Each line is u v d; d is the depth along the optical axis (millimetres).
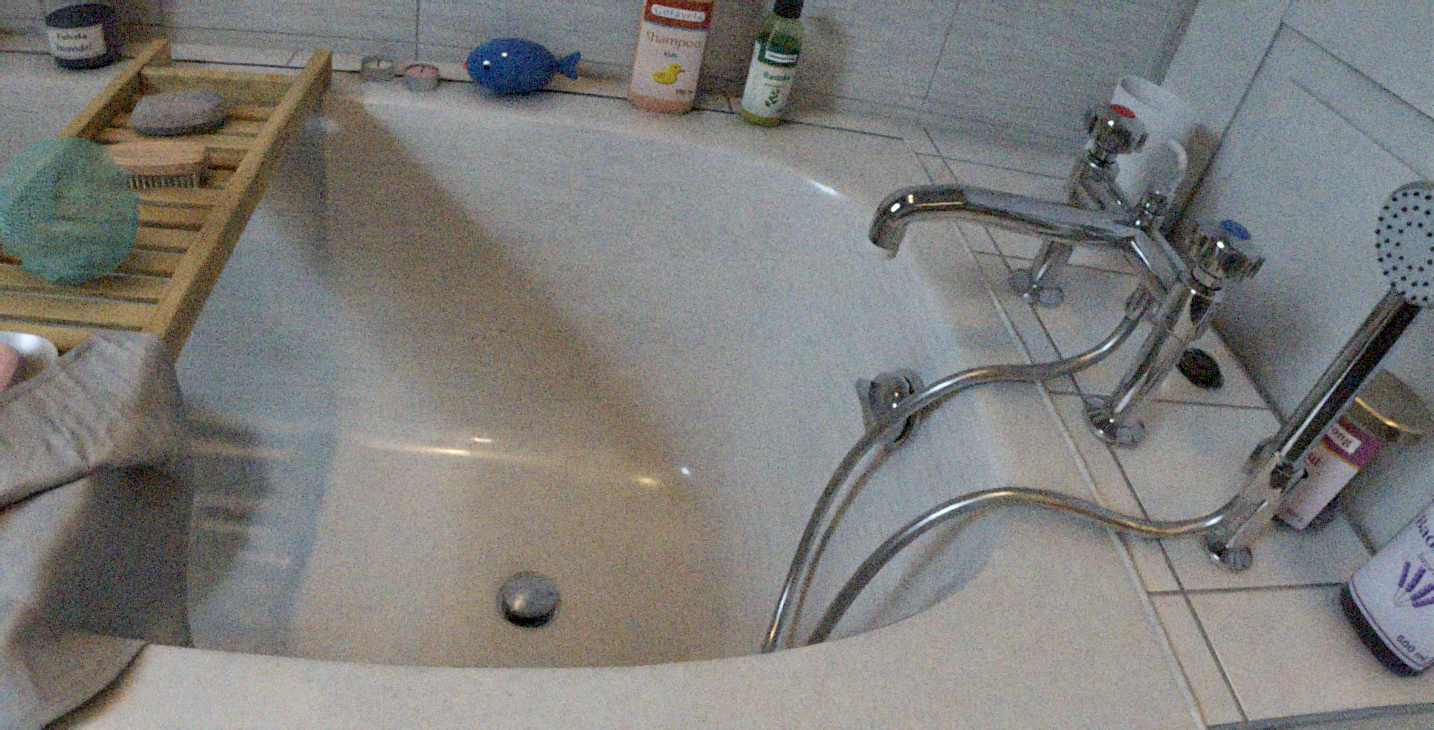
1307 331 767
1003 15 965
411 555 954
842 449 867
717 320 1007
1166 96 881
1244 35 863
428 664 858
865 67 1003
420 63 916
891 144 1000
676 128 928
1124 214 665
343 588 904
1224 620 536
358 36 932
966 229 878
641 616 950
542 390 1071
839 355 907
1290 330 790
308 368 1028
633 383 1065
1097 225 640
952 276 802
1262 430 711
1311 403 483
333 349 1021
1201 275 572
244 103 852
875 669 472
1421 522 502
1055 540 570
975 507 577
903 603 671
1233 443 689
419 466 1047
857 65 1001
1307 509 599
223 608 853
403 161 905
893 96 1030
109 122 735
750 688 452
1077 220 637
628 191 937
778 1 887
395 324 1013
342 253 958
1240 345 860
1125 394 646
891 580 718
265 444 1021
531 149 909
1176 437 681
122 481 467
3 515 400
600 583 974
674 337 1029
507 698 423
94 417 448
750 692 450
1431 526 493
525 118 896
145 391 486
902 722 449
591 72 986
